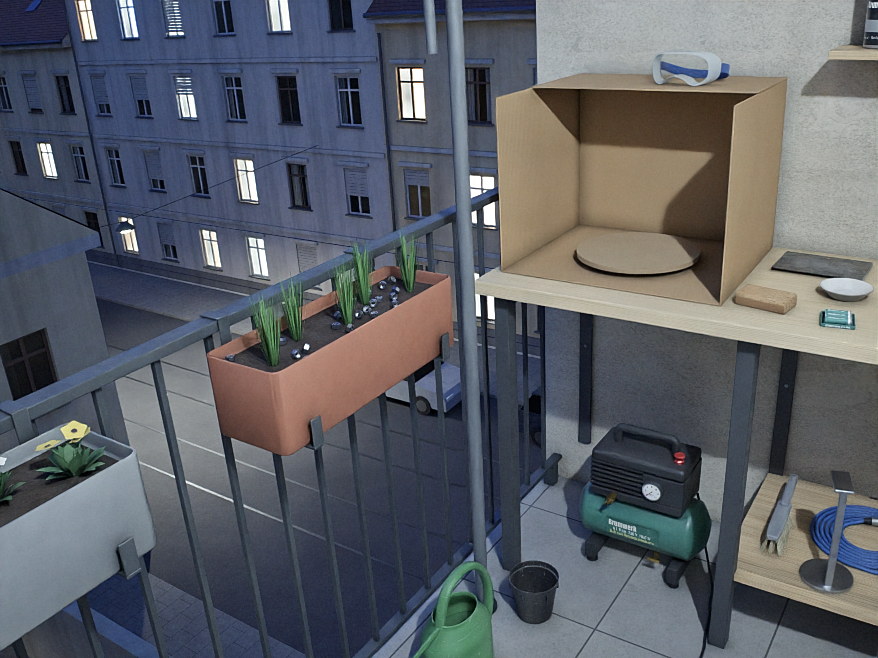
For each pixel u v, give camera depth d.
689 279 1.900
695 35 2.026
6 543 0.930
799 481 2.270
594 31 2.165
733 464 1.816
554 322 2.562
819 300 1.748
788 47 1.917
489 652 1.949
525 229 2.094
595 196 2.307
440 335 1.635
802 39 1.894
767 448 2.309
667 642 2.043
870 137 1.887
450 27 1.627
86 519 1.016
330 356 1.362
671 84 1.895
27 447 1.107
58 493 1.024
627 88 1.867
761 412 2.281
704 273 1.931
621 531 2.252
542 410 2.575
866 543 2.006
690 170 2.130
